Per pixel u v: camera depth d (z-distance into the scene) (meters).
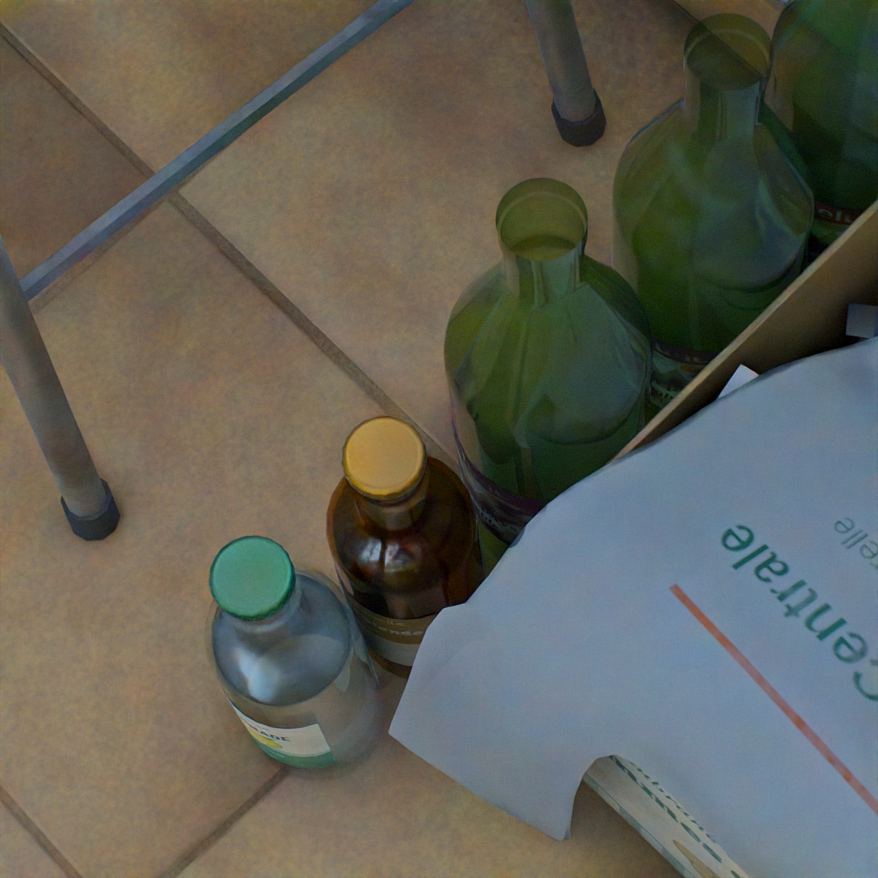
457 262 1.146
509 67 1.182
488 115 1.173
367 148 1.171
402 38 1.192
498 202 1.156
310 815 1.057
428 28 1.193
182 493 1.115
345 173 1.167
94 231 0.937
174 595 1.097
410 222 1.155
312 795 1.060
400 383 1.126
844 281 1.001
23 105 1.194
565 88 1.112
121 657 1.089
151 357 1.140
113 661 1.088
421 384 1.126
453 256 1.148
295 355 1.135
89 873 1.054
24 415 1.134
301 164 1.171
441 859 1.046
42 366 0.967
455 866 1.045
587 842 1.044
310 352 1.135
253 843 1.054
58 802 1.067
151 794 1.065
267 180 1.169
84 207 1.171
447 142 1.169
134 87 1.192
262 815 1.059
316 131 1.176
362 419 1.121
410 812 1.055
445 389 1.124
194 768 1.068
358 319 1.139
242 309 1.145
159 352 1.140
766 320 0.943
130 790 1.066
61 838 1.061
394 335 1.135
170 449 1.123
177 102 1.188
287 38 1.196
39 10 1.213
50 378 0.979
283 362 1.134
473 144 1.168
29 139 1.187
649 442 0.939
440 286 1.142
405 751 1.065
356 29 0.961
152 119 1.185
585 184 1.156
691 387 0.934
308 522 1.105
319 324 1.140
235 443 1.121
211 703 1.078
